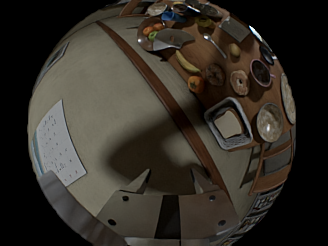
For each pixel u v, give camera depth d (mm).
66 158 224
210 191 89
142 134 355
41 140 163
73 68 299
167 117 408
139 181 126
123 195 83
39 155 131
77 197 198
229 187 443
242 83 266
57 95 247
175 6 149
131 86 389
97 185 251
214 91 408
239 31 119
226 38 208
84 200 208
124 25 538
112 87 358
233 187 456
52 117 220
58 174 184
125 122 344
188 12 165
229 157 491
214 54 304
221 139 445
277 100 159
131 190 99
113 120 330
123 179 291
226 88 355
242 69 249
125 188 102
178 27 314
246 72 242
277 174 147
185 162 385
